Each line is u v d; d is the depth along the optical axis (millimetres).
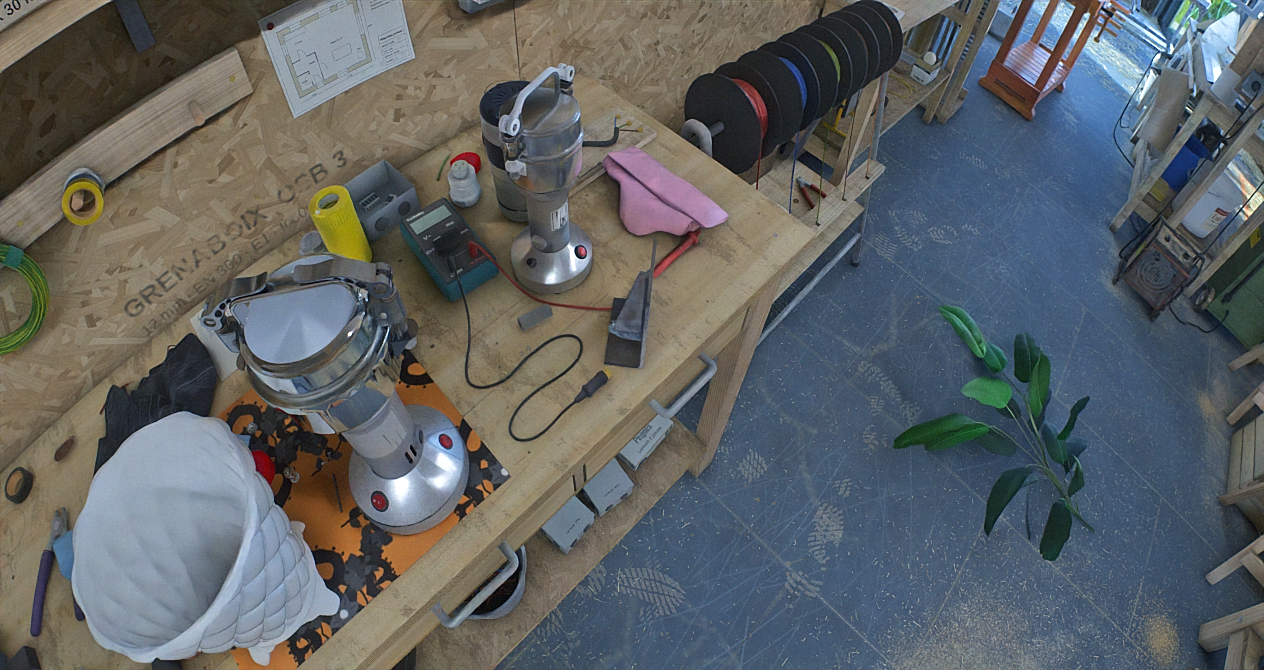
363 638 504
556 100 589
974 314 1978
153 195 564
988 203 2365
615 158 843
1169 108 2041
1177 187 2293
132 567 363
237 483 445
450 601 650
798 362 1785
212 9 501
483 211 830
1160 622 1367
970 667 1305
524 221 825
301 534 530
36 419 542
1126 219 2498
